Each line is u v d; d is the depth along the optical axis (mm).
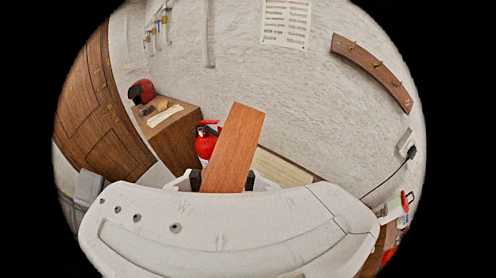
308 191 64
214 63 317
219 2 110
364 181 213
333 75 152
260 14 125
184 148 566
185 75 447
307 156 352
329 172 320
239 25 176
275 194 63
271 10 102
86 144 280
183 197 54
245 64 272
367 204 220
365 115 140
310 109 252
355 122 174
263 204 55
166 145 449
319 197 57
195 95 509
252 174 105
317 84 196
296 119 299
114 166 686
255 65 259
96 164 434
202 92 465
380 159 138
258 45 207
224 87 378
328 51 119
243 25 172
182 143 537
